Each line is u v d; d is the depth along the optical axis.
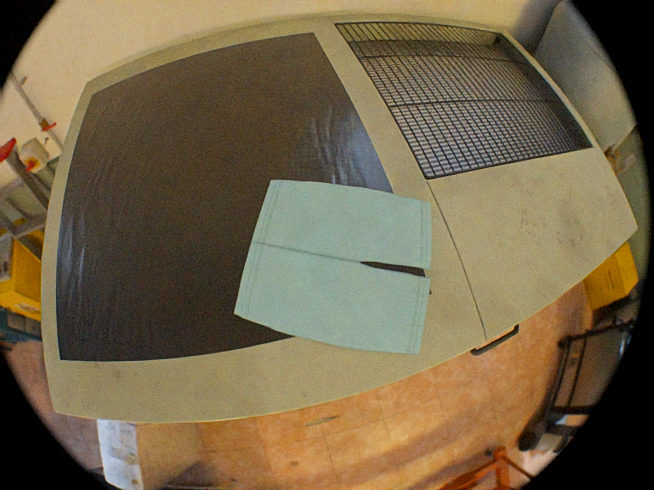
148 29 0.689
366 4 0.818
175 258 0.460
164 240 0.472
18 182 0.814
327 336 0.412
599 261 0.452
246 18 0.780
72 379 0.352
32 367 1.567
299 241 0.472
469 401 1.653
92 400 0.342
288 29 0.745
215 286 0.442
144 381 0.372
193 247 0.468
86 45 0.622
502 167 0.547
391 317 0.423
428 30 0.875
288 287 0.442
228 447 1.534
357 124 0.579
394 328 0.416
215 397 0.371
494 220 0.495
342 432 1.607
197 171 0.530
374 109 0.600
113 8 0.563
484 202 0.510
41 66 0.576
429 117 0.704
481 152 0.663
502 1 0.797
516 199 0.515
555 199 0.518
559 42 0.698
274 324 0.418
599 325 1.689
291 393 0.379
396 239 0.475
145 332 0.405
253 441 1.567
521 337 1.829
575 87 0.717
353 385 0.384
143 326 0.409
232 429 1.598
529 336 1.825
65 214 0.492
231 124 0.578
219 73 0.654
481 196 0.516
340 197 0.506
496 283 0.444
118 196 0.509
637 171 1.364
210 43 0.724
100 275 0.441
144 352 0.391
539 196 0.520
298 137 0.562
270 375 0.389
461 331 0.413
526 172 0.545
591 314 1.838
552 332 1.817
